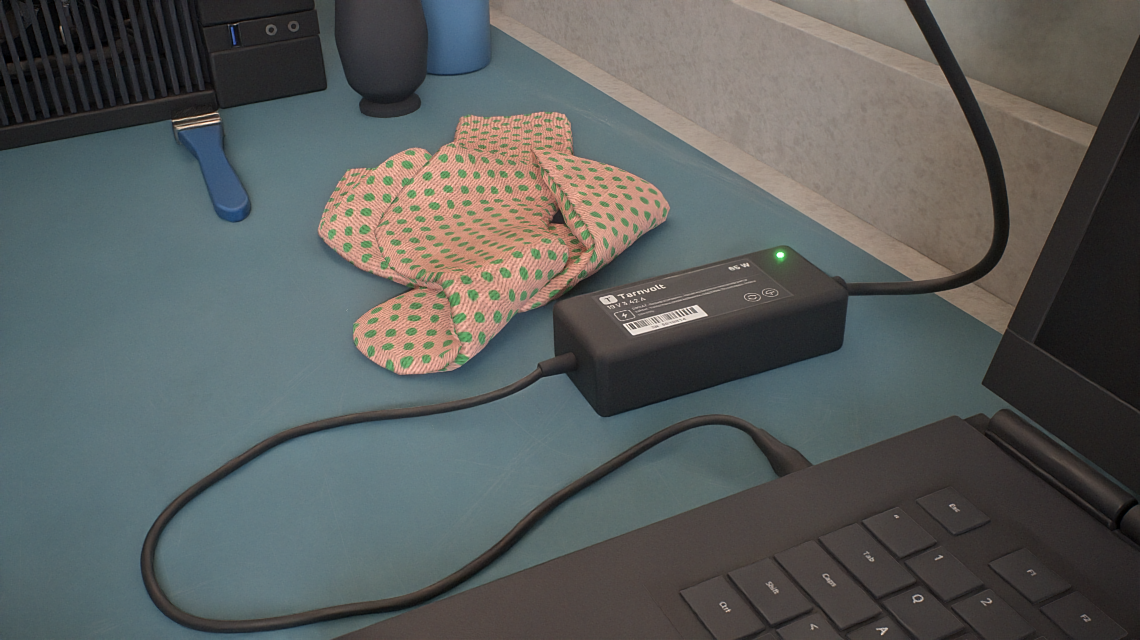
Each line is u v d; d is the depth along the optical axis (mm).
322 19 861
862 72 518
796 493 336
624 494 375
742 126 617
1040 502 329
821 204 563
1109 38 423
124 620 333
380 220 515
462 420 413
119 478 390
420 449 399
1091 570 305
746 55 596
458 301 436
